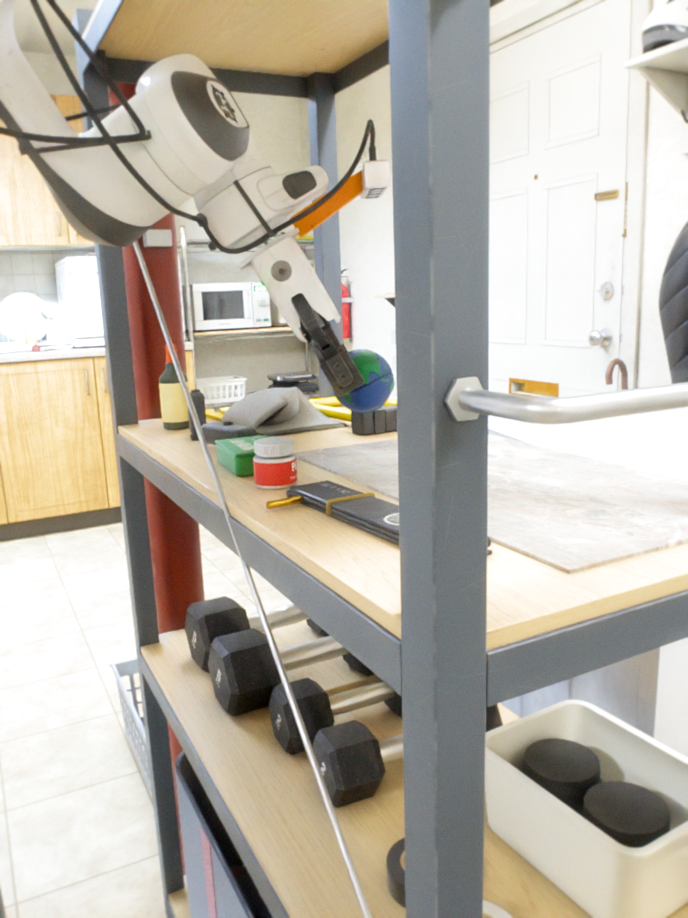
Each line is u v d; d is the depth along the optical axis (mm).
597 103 2494
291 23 973
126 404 1146
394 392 3830
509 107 2879
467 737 411
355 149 3968
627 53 2362
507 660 414
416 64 336
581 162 2596
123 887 1443
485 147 348
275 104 4431
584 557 504
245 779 875
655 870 619
